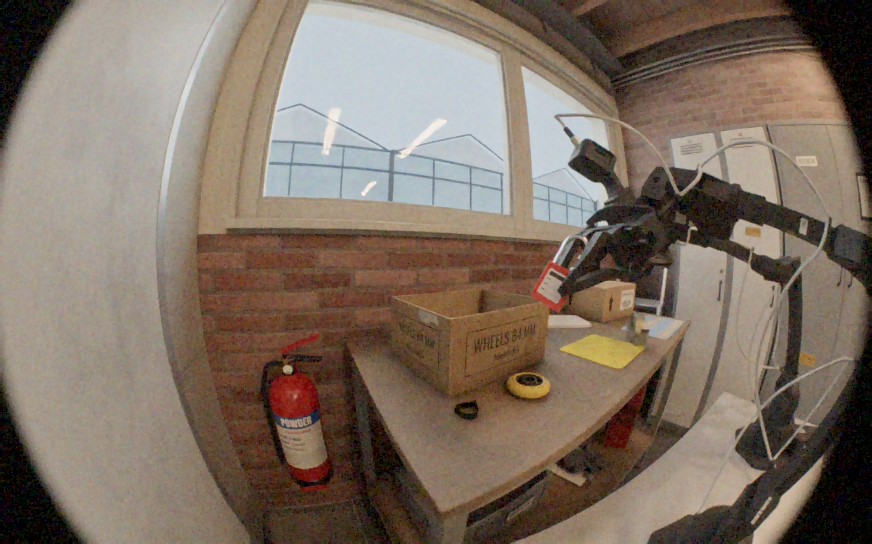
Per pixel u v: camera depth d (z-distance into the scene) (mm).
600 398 372
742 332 651
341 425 786
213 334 597
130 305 209
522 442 294
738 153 617
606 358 534
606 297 848
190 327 496
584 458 739
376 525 675
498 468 249
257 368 661
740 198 131
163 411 239
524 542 222
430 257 904
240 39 525
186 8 156
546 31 1153
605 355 552
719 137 702
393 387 460
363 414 706
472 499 204
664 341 580
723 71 660
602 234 219
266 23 556
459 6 856
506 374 506
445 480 234
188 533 137
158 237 293
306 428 576
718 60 654
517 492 661
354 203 804
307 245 720
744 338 634
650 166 1454
